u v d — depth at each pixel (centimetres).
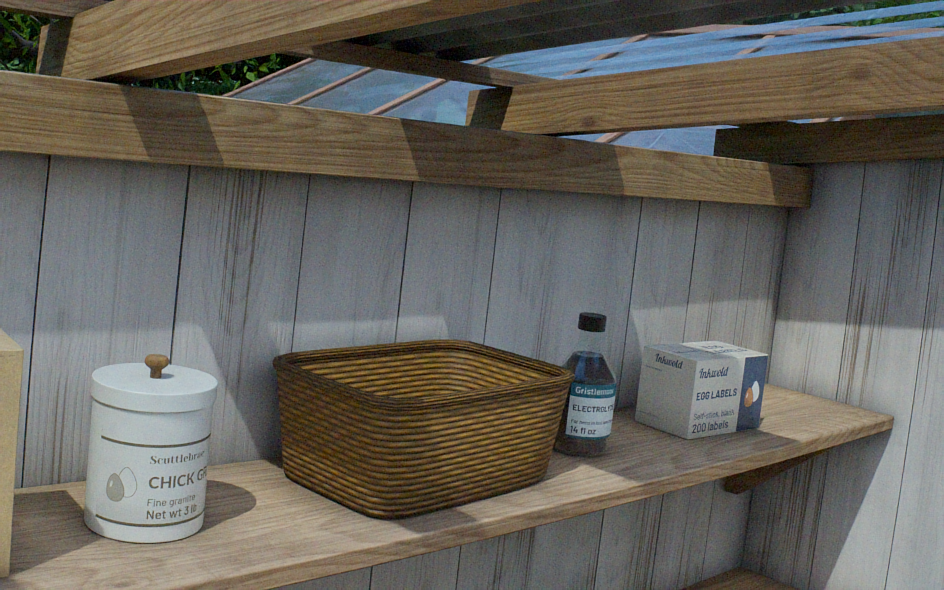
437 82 427.5
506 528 105.3
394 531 97.2
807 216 183.2
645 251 158.2
